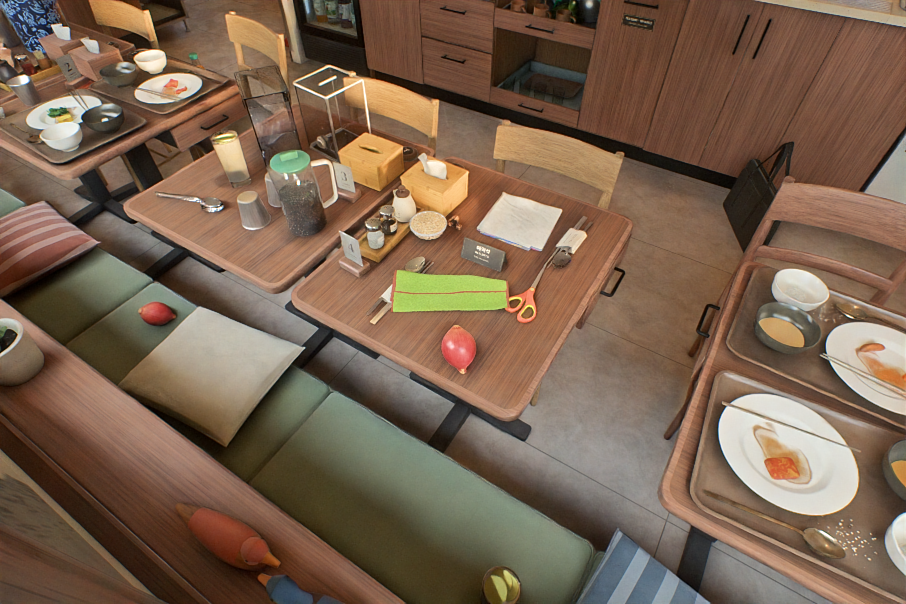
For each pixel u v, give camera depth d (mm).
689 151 2564
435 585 1021
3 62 1794
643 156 2766
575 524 1528
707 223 2451
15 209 1845
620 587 934
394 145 1430
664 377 1872
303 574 613
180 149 1763
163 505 668
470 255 1232
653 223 2453
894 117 2033
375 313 1128
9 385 784
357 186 1441
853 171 2232
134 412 759
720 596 1400
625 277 2213
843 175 2263
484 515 1110
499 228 1305
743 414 936
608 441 1705
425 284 1181
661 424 1746
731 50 2186
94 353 1406
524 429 1700
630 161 2804
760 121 2302
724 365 1032
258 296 2148
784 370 1019
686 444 919
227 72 3553
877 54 1938
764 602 1390
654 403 1800
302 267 1226
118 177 2724
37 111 1690
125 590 181
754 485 846
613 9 2332
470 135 2990
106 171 2762
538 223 1317
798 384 1002
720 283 2187
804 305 1068
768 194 2178
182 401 1198
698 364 1120
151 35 2222
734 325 1078
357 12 3122
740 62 2197
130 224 2465
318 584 606
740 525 808
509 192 1420
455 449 1689
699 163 2576
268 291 1197
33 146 1569
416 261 1229
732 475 877
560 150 1515
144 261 2293
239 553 591
